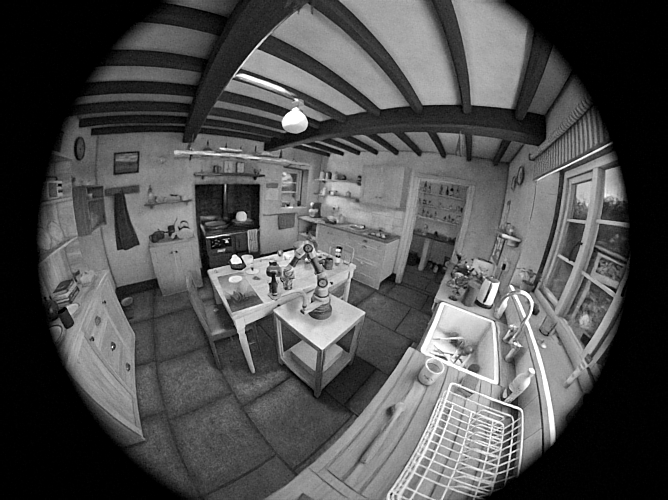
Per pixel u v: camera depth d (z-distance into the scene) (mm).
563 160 390
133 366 757
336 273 1773
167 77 606
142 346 1046
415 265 4223
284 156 3273
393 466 243
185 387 902
